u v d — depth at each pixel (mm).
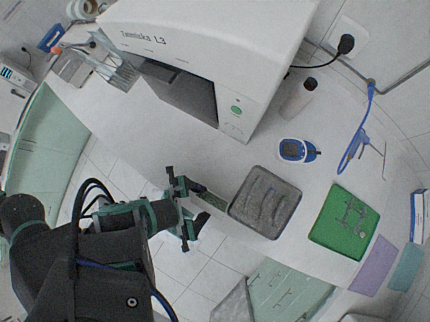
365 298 266
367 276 289
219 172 407
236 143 415
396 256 276
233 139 418
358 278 295
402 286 211
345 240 332
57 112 922
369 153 371
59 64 483
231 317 734
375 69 230
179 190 278
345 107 404
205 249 1201
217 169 408
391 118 292
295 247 353
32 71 704
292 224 366
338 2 162
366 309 249
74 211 87
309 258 341
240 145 414
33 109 681
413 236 258
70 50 491
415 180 318
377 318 204
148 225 215
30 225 135
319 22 241
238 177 400
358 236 327
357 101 354
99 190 1373
